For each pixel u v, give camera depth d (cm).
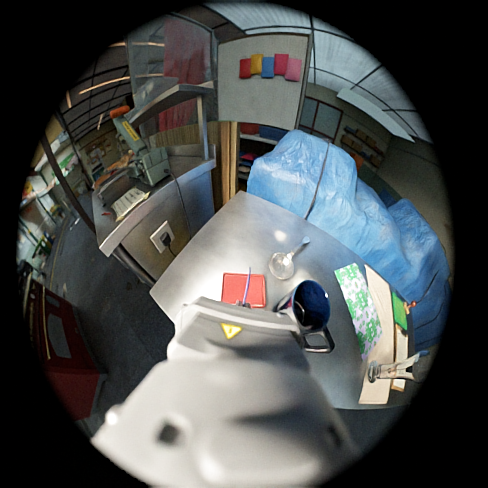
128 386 43.7
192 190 43.7
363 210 34.6
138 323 77.1
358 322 20.1
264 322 8.3
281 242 34.6
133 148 25.1
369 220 31.2
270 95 68.3
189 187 41.5
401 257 22.7
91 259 104.9
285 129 89.1
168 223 39.7
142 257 33.5
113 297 84.3
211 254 31.4
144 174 28.5
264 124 95.8
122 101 133.5
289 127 83.4
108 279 93.9
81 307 64.8
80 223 161.6
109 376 41.0
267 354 5.1
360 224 34.2
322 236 37.3
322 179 38.1
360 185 44.1
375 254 34.1
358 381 11.4
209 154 44.7
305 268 30.0
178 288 25.9
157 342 72.0
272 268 29.8
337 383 13.1
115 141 283.7
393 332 14.4
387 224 26.9
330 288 26.6
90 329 57.1
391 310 19.1
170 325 81.4
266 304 24.9
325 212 43.4
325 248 34.3
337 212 39.3
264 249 32.9
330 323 21.5
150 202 29.0
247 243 33.8
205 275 28.1
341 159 30.9
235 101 84.9
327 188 38.2
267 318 9.0
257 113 87.3
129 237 26.5
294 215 42.3
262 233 36.1
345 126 178.9
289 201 50.6
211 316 8.1
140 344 67.7
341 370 14.7
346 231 40.9
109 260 107.9
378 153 144.7
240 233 35.7
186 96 22.8
